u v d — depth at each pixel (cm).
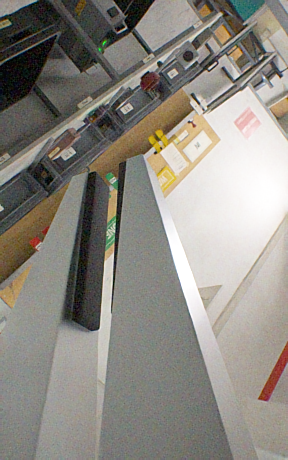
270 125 352.3
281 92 671.3
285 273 320.4
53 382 5.5
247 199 316.3
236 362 275.1
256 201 321.3
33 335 6.0
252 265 303.3
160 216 6.3
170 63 256.5
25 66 214.0
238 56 638.0
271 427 184.9
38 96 237.9
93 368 6.5
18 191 186.0
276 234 319.3
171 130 259.2
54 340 5.7
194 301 5.7
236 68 344.5
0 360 6.0
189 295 5.5
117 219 6.9
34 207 208.4
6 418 5.3
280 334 302.7
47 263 6.8
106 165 247.8
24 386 5.5
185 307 5.1
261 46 637.0
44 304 6.3
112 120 223.2
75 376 6.0
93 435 6.1
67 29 224.6
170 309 5.2
